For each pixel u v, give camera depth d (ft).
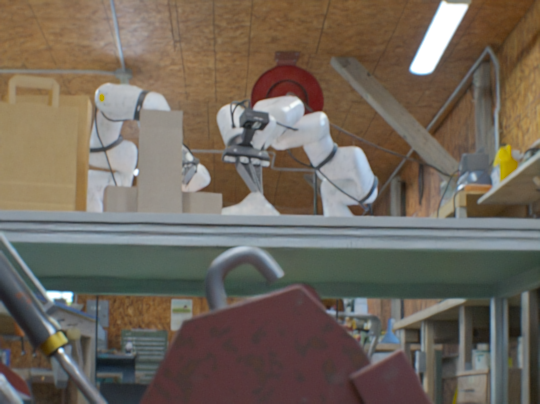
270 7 20.077
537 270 10.130
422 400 2.706
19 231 7.830
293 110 10.602
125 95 11.007
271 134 10.436
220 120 9.876
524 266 10.191
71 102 9.200
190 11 20.323
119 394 8.726
